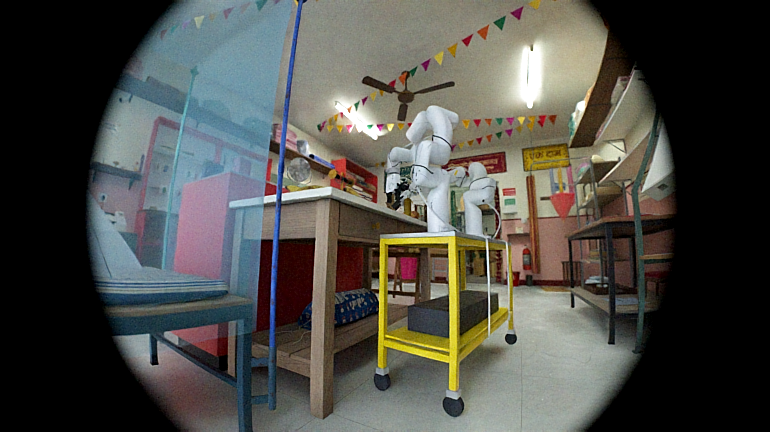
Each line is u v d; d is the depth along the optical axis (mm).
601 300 1699
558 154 4615
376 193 6334
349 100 3731
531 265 4593
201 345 1077
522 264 4669
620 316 1305
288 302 1391
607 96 2307
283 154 793
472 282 5297
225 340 1052
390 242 1037
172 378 894
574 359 1176
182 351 838
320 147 5124
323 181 5145
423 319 1035
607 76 2015
